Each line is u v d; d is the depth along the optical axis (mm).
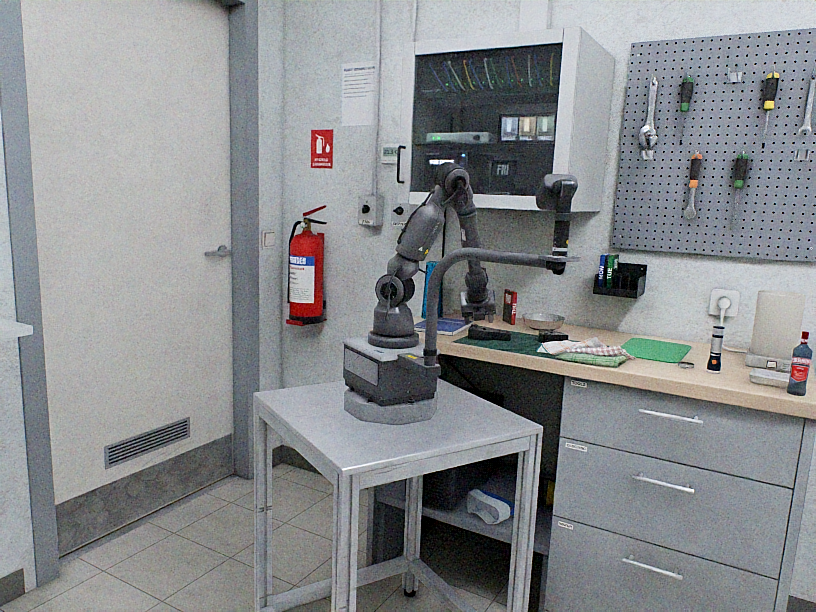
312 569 2251
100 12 2127
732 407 1579
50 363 2131
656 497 1705
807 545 2012
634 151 2086
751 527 1596
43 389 2019
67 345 2175
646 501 1720
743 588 1626
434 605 2079
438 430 1505
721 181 1971
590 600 1842
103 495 2372
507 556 2380
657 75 2020
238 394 2875
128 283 2352
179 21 2399
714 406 1600
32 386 1987
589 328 2242
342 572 1318
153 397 2515
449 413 1626
